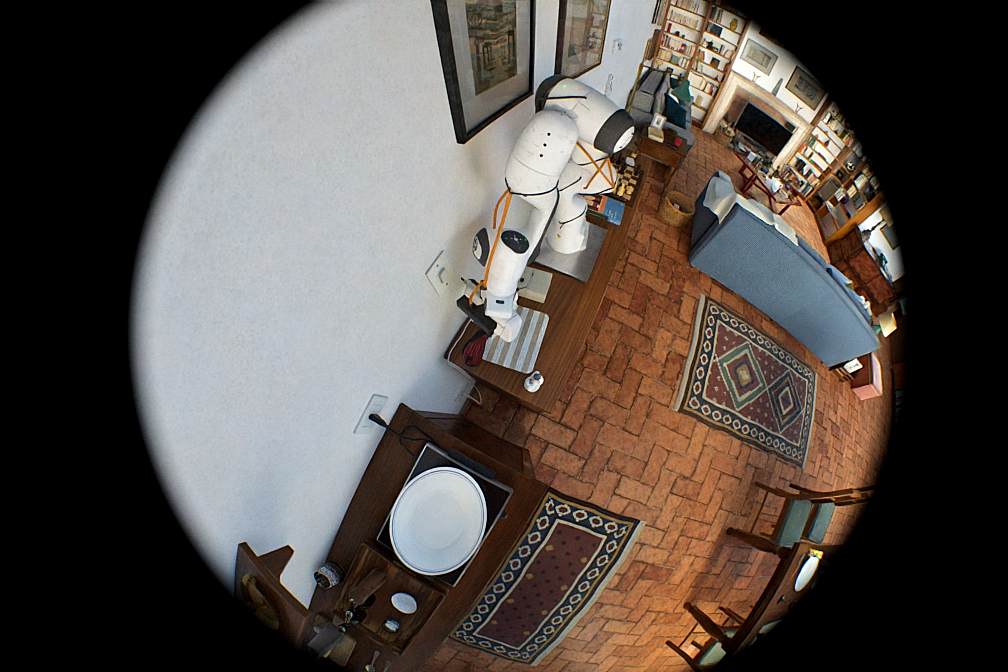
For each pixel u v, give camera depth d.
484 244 0.596
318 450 0.419
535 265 1.007
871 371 1.160
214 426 0.176
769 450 1.392
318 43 0.105
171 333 0.107
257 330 0.229
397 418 0.704
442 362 0.913
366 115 0.229
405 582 0.517
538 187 0.456
